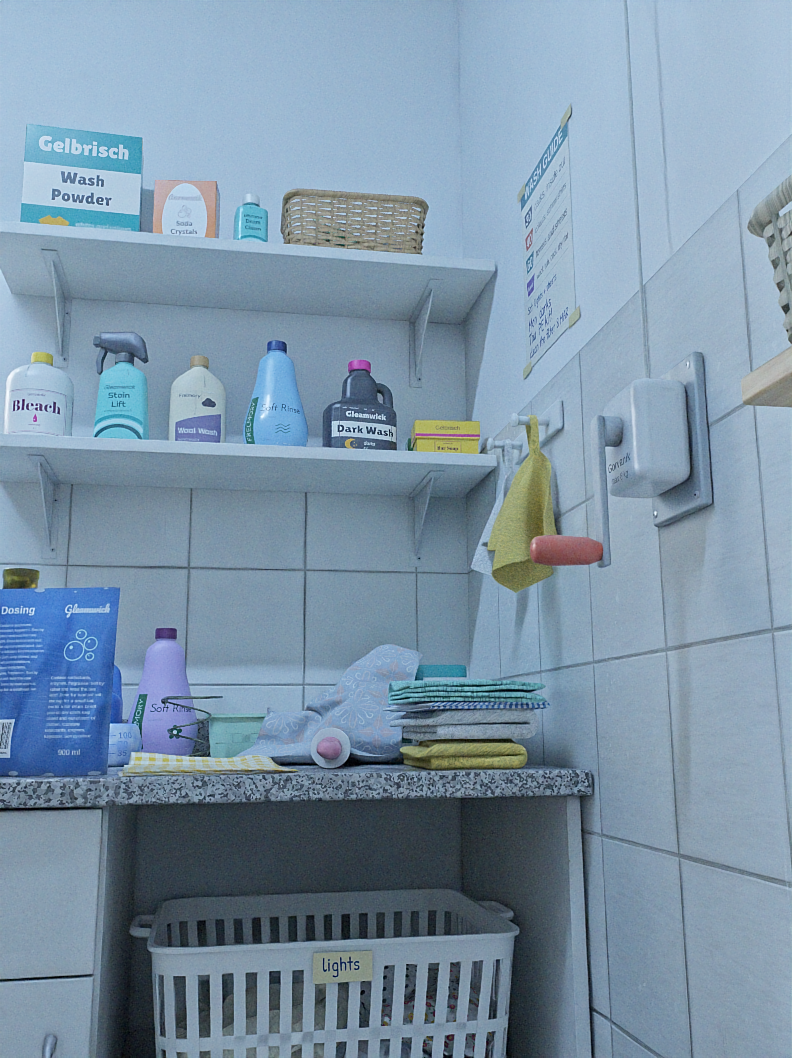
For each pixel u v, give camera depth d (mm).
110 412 1629
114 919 1262
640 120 1150
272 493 1799
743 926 872
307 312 1871
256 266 1686
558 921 1250
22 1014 1067
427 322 1921
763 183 874
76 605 1224
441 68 2039
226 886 1642
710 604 943
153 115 1905
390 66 2018
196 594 1740
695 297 991
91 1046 1089
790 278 547
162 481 1721
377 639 1782
